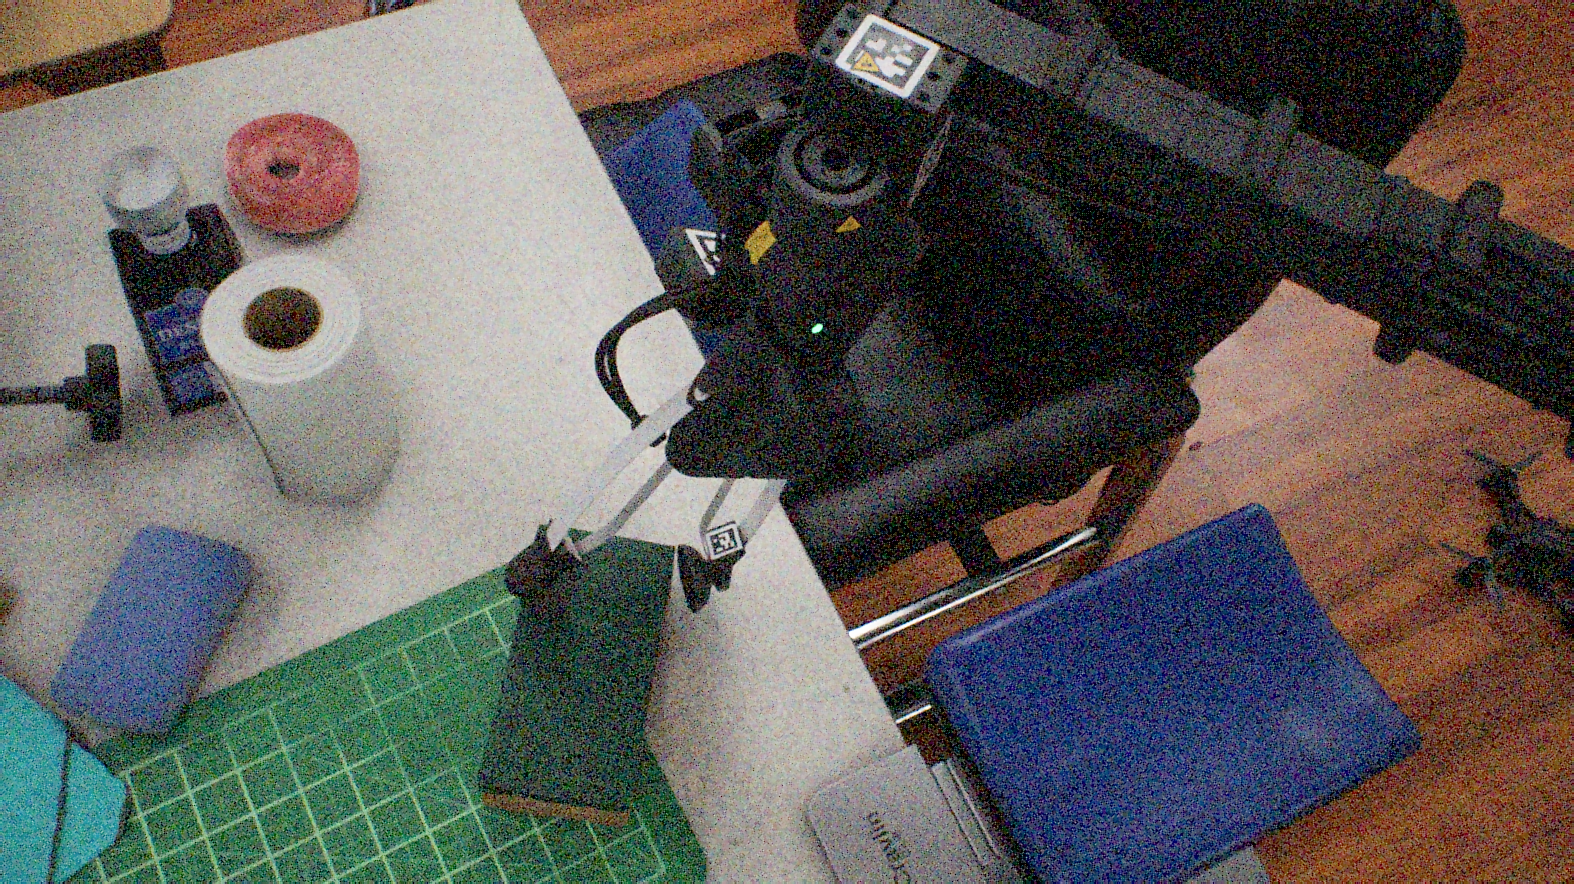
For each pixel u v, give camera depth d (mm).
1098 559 1276
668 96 1286
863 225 505
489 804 718
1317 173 506
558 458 829
